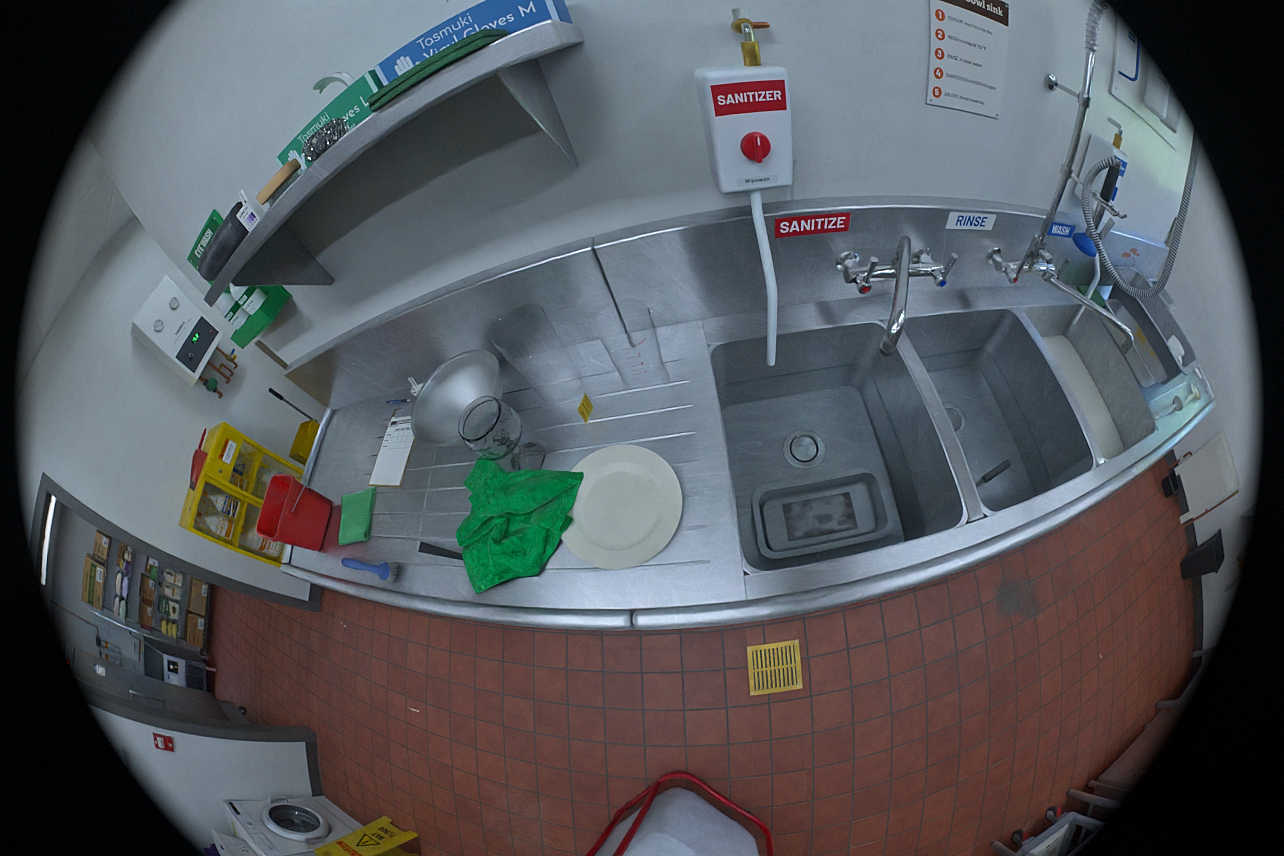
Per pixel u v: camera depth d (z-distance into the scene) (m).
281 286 0.629
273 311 0.616
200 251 0.431
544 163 0.529
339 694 1.266
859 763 0.751
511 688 1.221
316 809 0.629
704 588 0.519
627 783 0.920
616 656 1.230
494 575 0.566
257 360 1.491
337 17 0.193
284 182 0.279
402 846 0.681
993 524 0.416
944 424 0.534
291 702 1.230
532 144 0.495
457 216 0.597
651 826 0.576
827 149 0.492
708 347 0.777
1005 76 0.234
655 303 0.767
